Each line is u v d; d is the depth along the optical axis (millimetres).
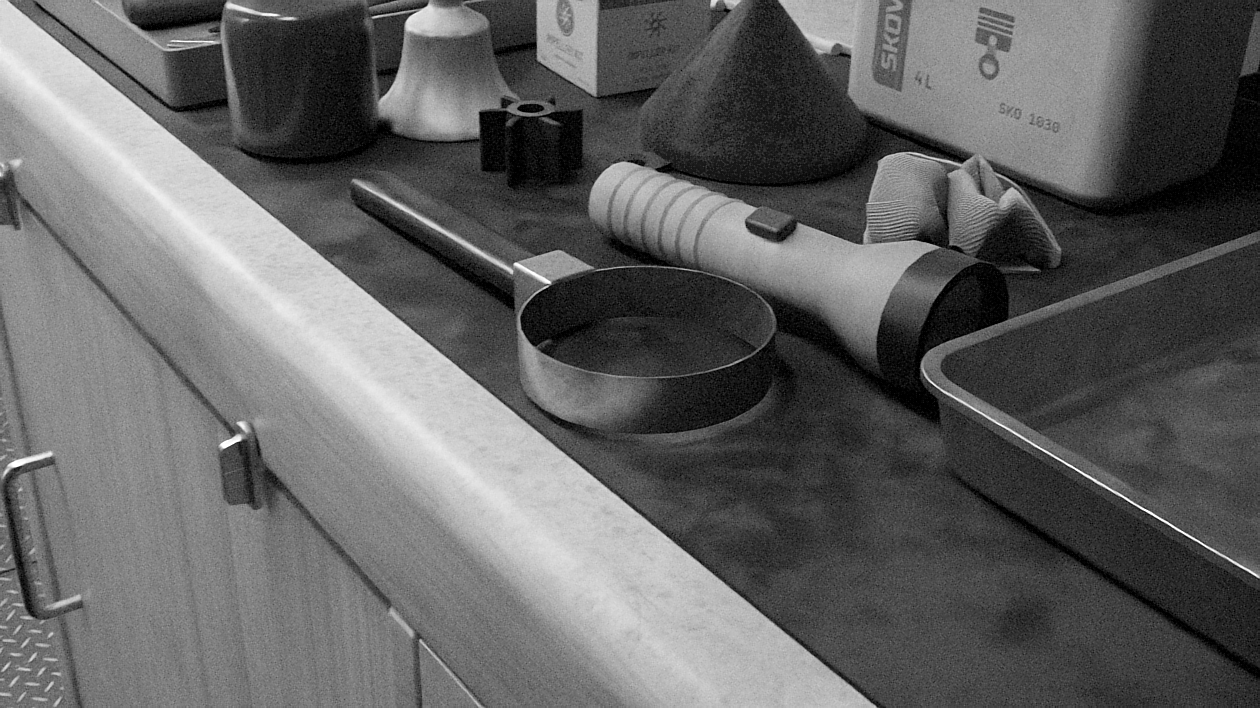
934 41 753
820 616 442
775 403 550
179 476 794
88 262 817
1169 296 567
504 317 605
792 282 579
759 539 475
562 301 585
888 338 535
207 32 925
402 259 651
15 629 2009
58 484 1079
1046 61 702
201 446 744
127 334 804
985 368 517
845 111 755
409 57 781
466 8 783
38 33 933
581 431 530
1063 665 425
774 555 468
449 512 508
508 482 504
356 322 603
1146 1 659
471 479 509
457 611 520
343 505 587
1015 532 482
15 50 901
